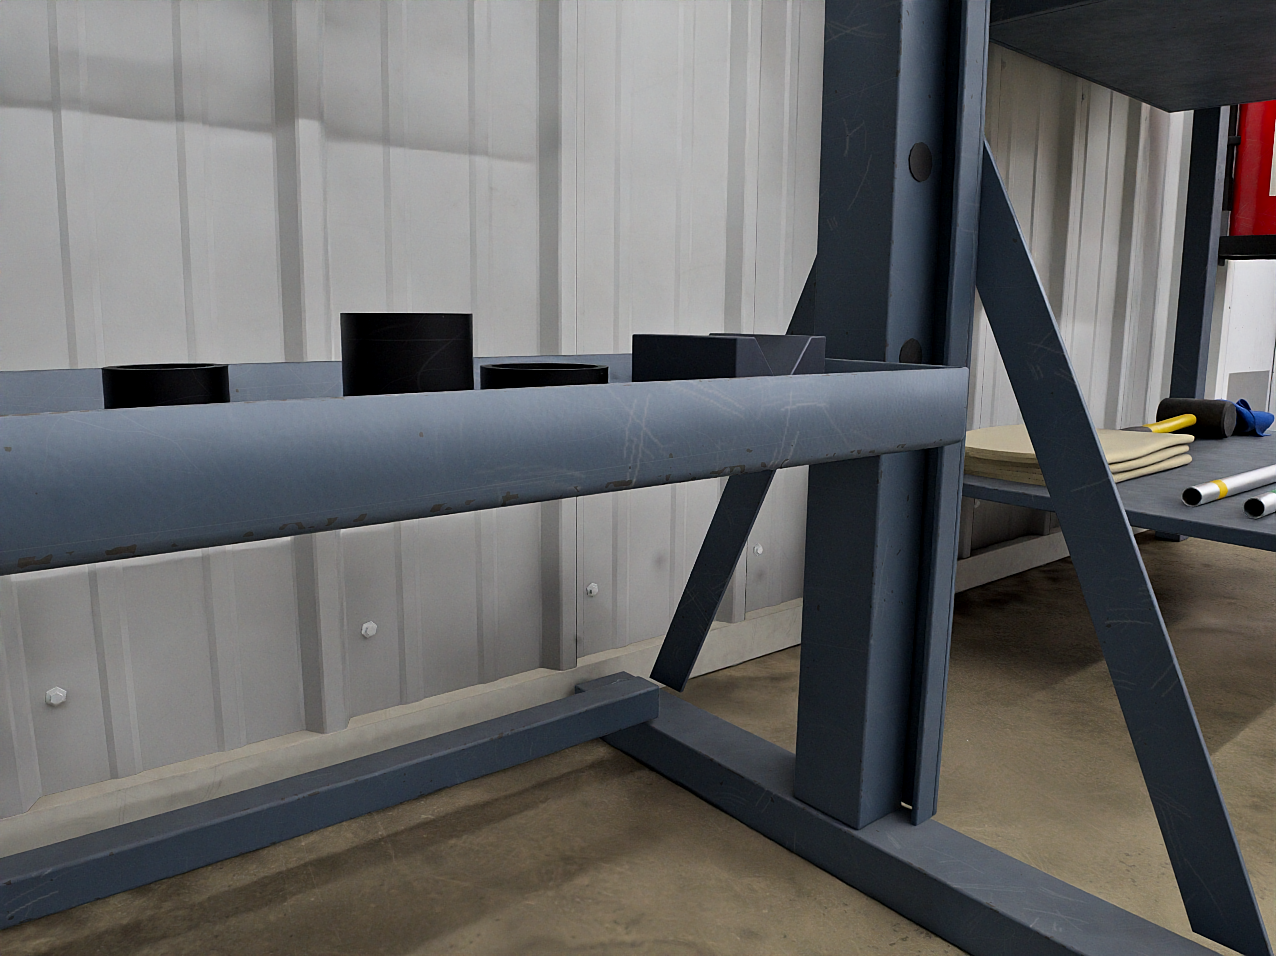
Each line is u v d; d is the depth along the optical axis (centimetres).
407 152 73.3
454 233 77.0
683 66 89.3
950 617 62.0
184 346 65.0
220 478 24.8
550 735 71.9
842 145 58.0
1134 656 52.9
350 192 70.9
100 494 23.0
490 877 63.6
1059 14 99.2
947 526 60.1
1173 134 160.9
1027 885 56.3
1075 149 135.5
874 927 58.5
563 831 69.5
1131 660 53.1
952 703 93.5
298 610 72.8
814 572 63.4
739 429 37.1
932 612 60.5
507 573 85.0
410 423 28.1
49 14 56.7
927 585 62.9
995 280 57.5
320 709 73.6
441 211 75.9
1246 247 165.4
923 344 59.4
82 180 59.2
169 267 63.6
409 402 28.0
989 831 69.8
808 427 39.7
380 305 73.8
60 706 62.9
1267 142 161.5
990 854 59.8
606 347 88.5
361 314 34.8
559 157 80.2
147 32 60.5
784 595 110.1
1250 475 93.3
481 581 83.1
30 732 61.8
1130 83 127.2
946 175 58.7
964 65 54.8
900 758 64.6
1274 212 162.4
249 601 70.4
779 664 103.9
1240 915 49.4
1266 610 123.7
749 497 76.3
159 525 24.0
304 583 72.2
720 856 66.5
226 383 34.8
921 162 56.6
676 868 65.0
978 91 55.9
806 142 101.9
